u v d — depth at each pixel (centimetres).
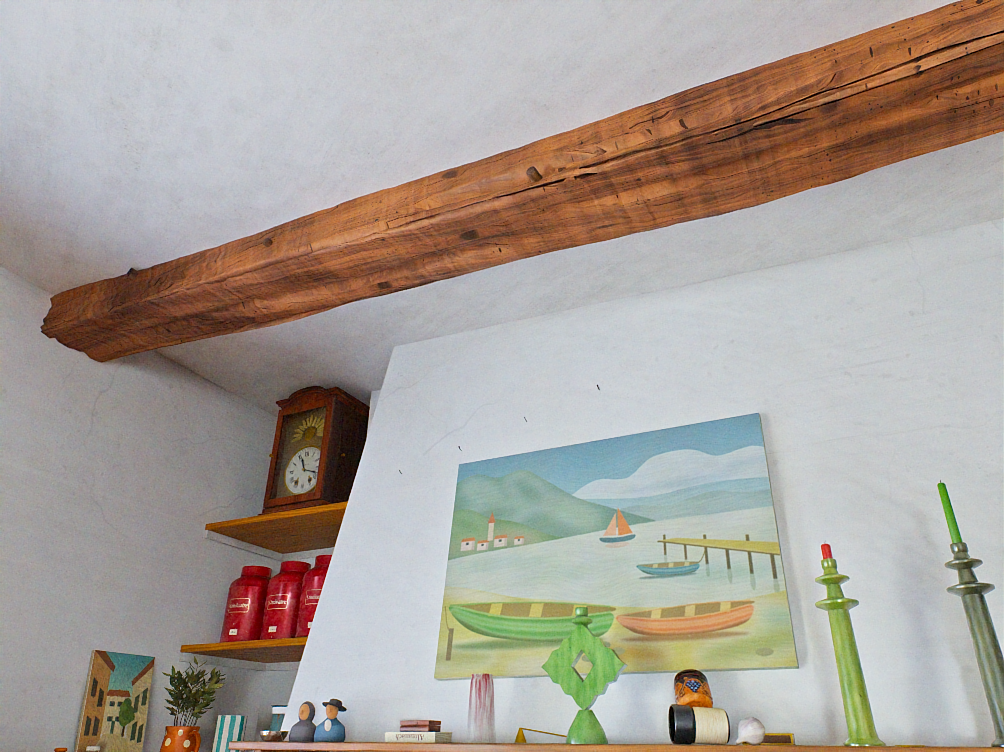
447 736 190.6
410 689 215.0
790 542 188.4
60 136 201.3
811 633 174.7
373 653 227.6
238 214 228.1
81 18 164.9
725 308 238.3
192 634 322.7
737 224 219.9
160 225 237.4
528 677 200.2
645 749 157.6
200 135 197.1
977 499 174.1
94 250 255.7
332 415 339.3
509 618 209.4
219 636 336.5
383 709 215.5
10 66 179.0
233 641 304.7
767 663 172.5
